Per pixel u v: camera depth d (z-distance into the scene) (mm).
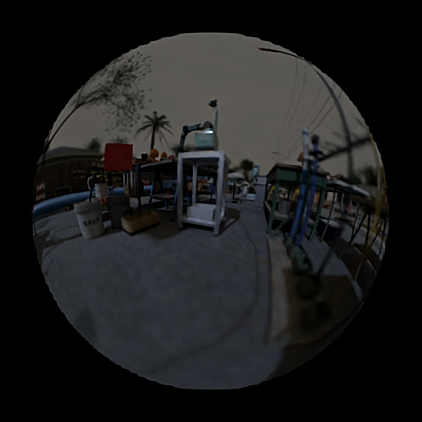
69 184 2099
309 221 886
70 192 2213
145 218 1000
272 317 266
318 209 813
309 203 537
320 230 1081
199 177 4808
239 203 2916
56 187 1461
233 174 16323
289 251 658
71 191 2255
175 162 1126
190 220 1067
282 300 334
